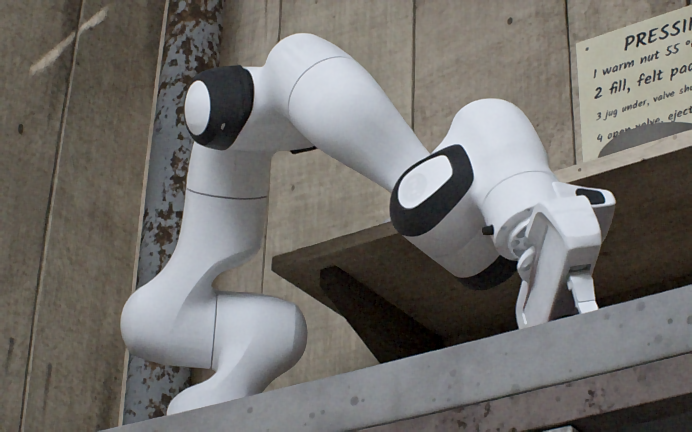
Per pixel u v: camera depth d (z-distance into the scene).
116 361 2.648
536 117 2.353
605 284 2.101
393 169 1.779
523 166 1.553
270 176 2.657
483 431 1.365
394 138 1.771
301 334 2.049
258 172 1.995
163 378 2.353
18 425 2.400
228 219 1.988
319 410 1.487
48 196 2.609
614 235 1.977
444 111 2.472
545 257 1.479
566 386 1.334
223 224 1.988
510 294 2.135
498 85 2.428
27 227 2.542
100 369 2.606
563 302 1.489
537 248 1.496
